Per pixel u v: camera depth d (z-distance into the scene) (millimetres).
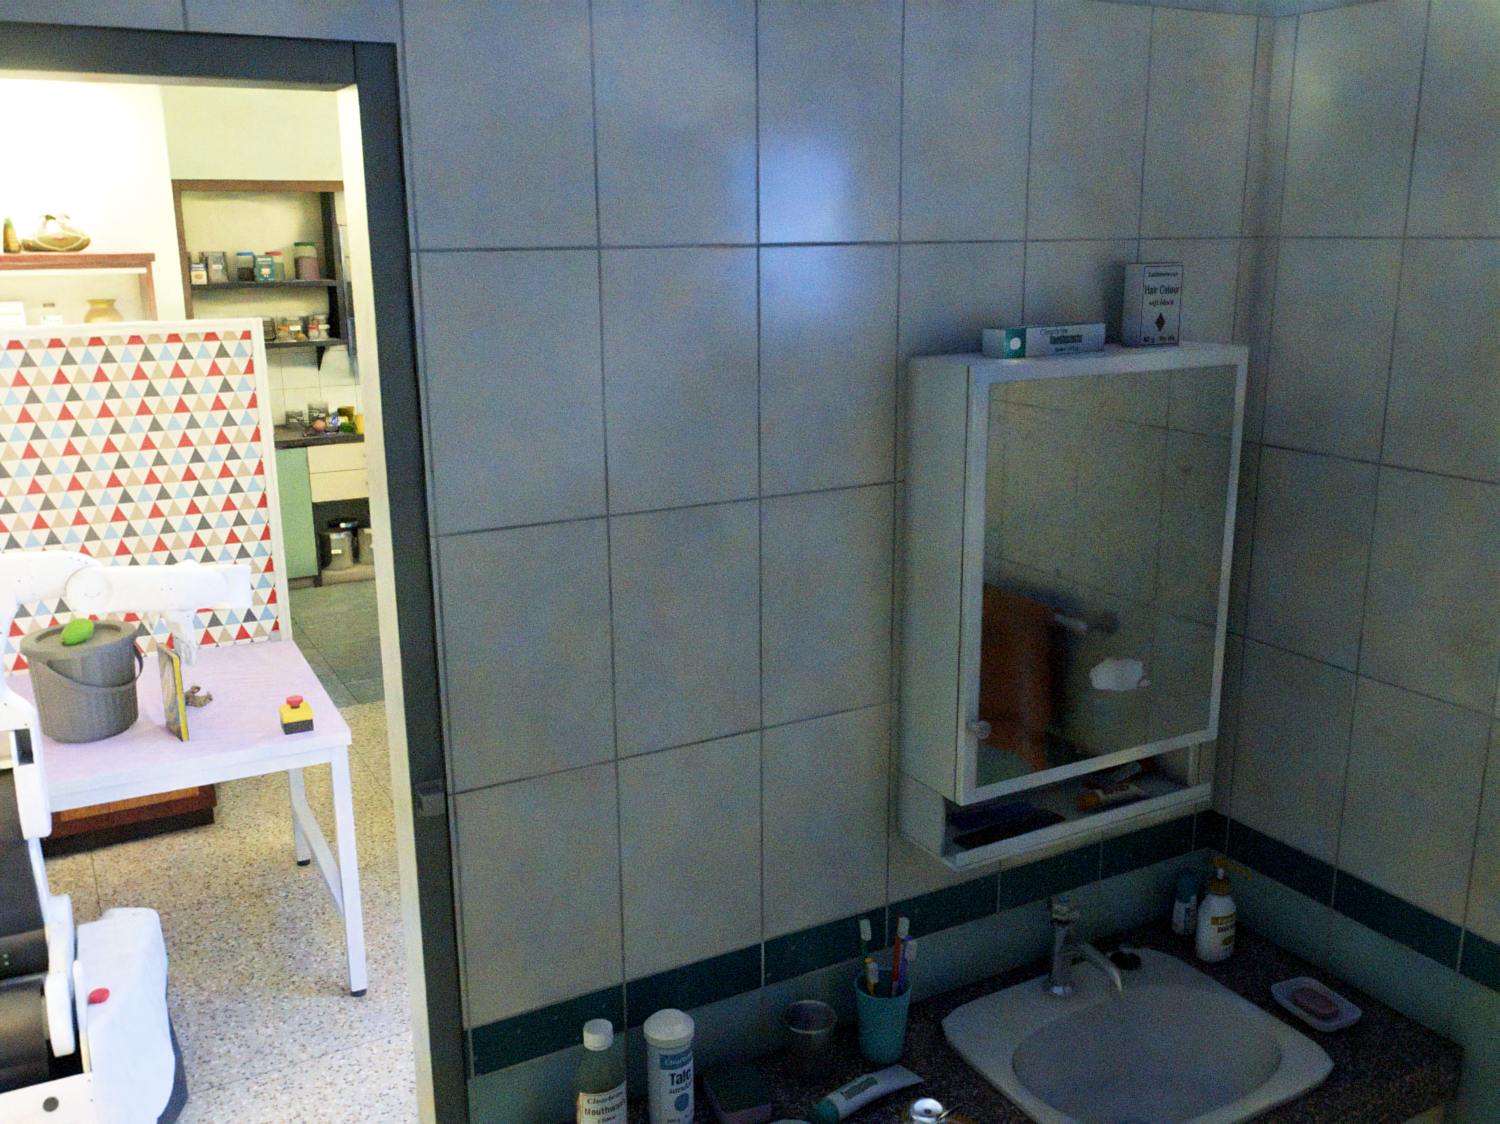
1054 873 2018
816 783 1762
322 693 3483
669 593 1594
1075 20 1706
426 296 1381
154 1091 2761
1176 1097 1909
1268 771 2052
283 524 7087
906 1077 1748
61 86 4071
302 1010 3333
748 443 1603
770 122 1529
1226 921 2012
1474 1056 1804
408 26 1317
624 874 1646
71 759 3062
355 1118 2927
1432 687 1790
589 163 1435
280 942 3651
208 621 3850
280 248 7342
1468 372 1691
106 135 4156
